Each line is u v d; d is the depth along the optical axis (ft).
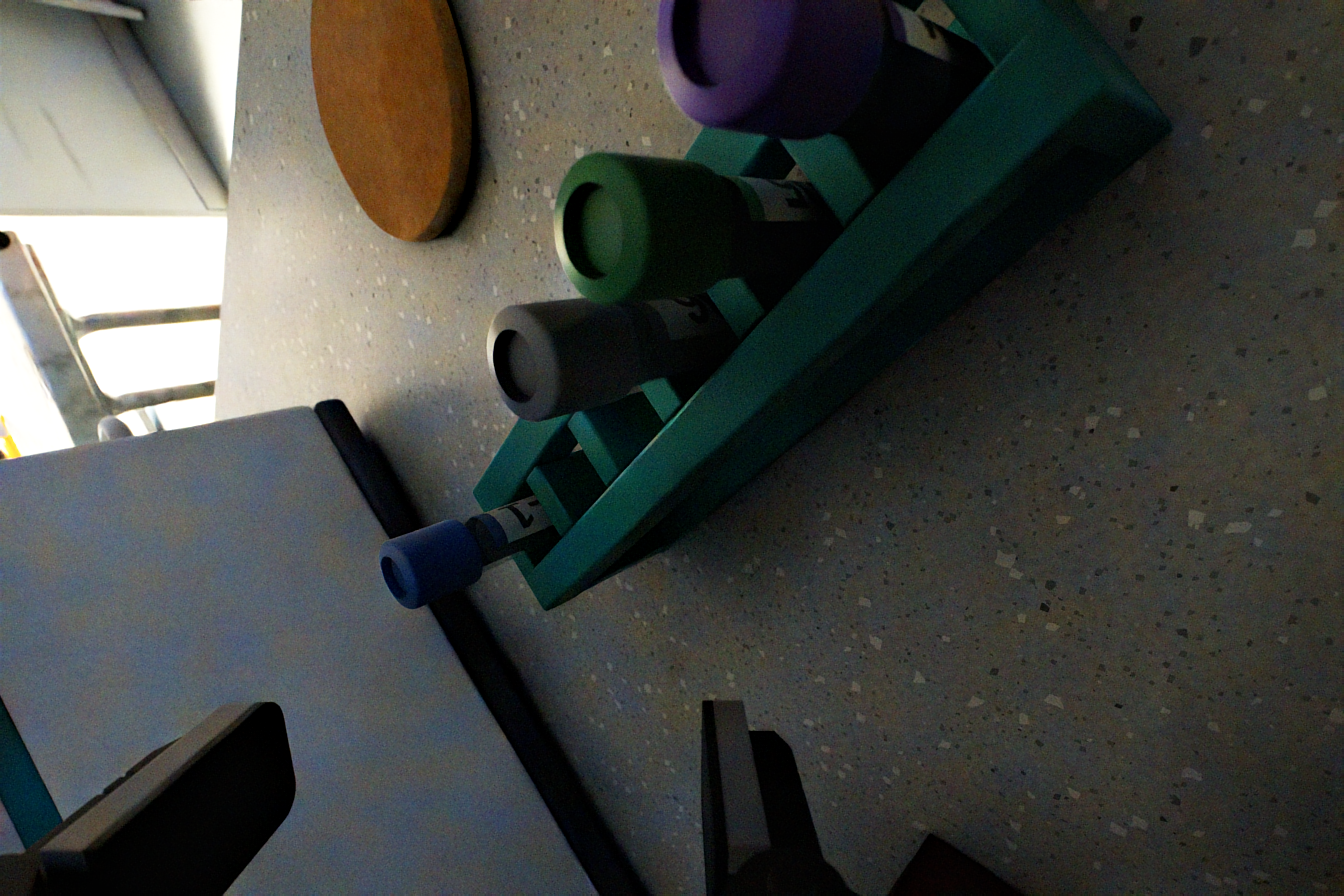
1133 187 0.362
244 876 0.715
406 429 0.977
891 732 0.589
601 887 0.919
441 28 0.625
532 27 0.588
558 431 0.491
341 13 0.707
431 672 0.918
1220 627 0.403
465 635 0.967
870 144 0.312
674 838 0.874
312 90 0.843
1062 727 0.487
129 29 8.260
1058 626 0.465
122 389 14.999
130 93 7.916
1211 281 0.354
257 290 1.157
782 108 0.203
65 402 2.737
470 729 0.912
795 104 0.205
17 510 0.747
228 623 0.811
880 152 0.315
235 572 0.840
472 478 0.903
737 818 0.274
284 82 0.879
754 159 0.324
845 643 0.589
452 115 0.649
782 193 0.305
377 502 0.985
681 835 0.861
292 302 1.083
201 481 0.865
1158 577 0.416
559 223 0.259
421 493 1.013
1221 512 0.384
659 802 0.869
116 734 0.709
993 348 0.433
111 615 0.752
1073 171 0.366
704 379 0.427
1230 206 0.340
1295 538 0.367
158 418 13.773
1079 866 0.515
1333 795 0.395
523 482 0.544
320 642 0.858
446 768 0.874
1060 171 0.370
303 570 0.885
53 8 7.855
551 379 0.295
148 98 7.974
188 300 10.113
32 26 7.605
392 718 0.865
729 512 0.626
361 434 1.020
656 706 0.803
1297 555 0.369
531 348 0.293
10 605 0.708
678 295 0.279
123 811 0.277
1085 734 0.478
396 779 0.836
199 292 9.788
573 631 0.867
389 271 0.867
